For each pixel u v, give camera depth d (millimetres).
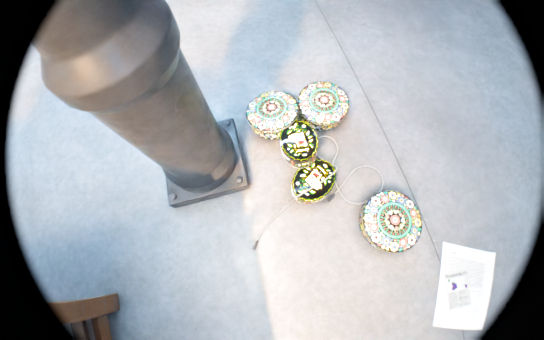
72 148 918
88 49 264
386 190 770
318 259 754
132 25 287
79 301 542
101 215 814
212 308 704
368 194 829
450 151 883
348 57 1060
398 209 732
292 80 1016
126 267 748
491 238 756
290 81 1014
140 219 808
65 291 710
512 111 951
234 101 982
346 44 1091
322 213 808
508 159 865
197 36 1129
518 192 812
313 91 902
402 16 1170
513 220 774
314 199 771
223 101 983
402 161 872
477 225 775
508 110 953
